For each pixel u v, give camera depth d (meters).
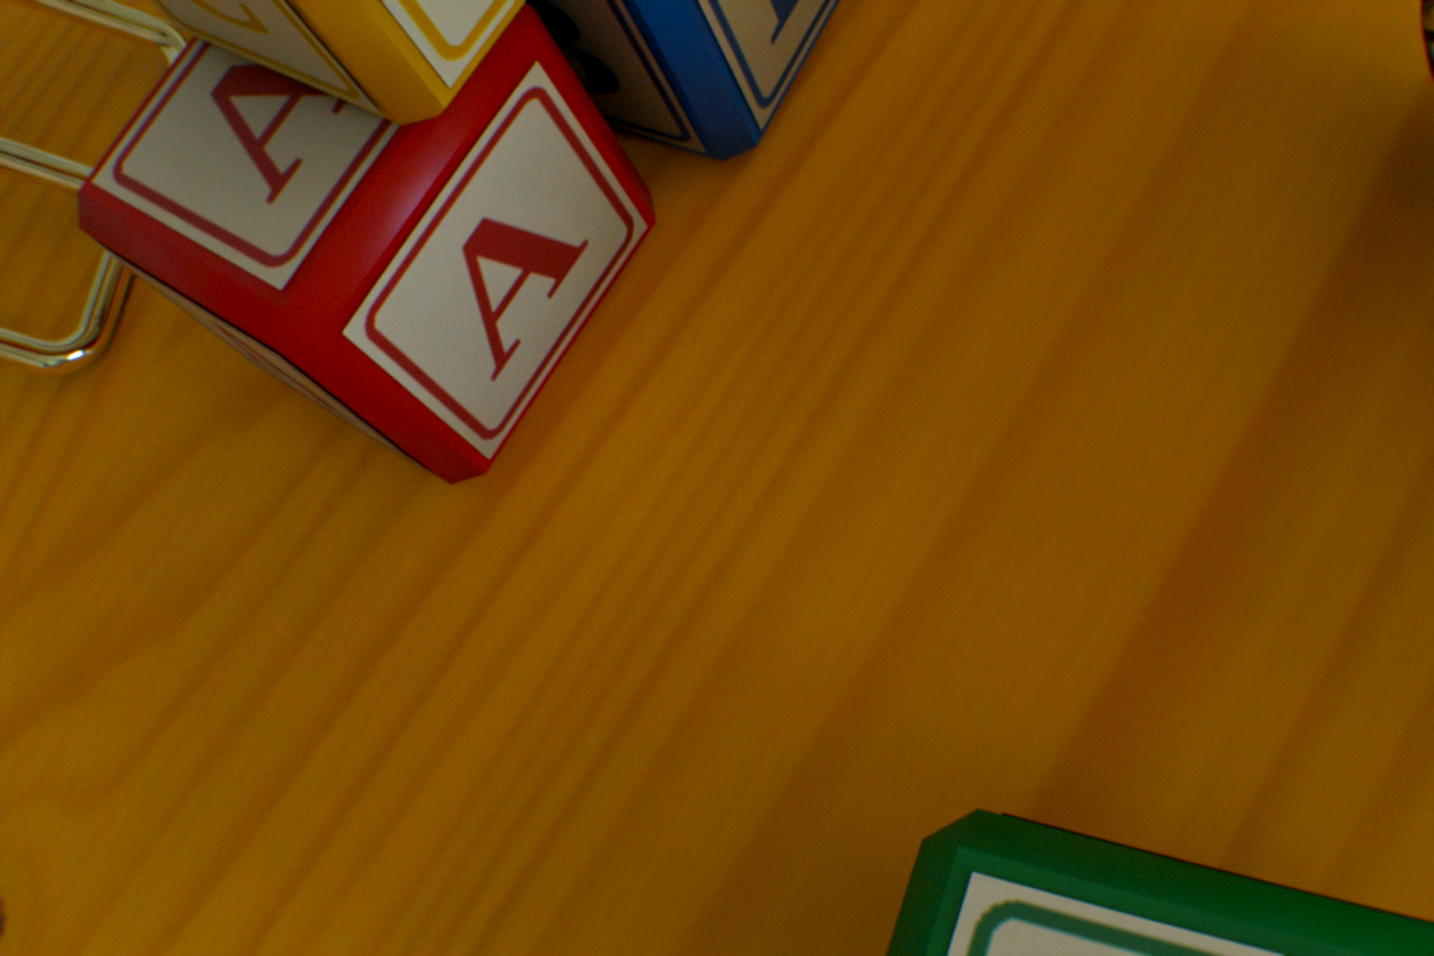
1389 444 0.129
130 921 0.153
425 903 0.144
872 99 0.161
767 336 0.155
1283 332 0.137
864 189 0.158
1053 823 0.127
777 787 0.137
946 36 0.162
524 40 0.130
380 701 0.153
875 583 0.141
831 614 0.141
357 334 0.129
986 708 0.133
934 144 0.157
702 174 0.165
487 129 0.131
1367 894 0.116
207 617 0.165
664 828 0.139
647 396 0.157
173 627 0.166
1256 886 0.086
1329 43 0.146
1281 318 0.137
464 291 0.139
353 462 0.166
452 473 0.155
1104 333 0.143
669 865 0.137
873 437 0.147
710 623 0.145
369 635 0.157
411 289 0.132
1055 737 0.130
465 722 0.149
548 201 0.143
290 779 0.154
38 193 0.202
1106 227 0.147
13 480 0.183
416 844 0.146
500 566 0.155
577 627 0.149
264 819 0.153
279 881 0.150
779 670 0.141
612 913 0.137
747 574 0.146
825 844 0.133
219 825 0.154
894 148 0.158
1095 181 0.149
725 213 0.162
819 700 0.139
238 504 0.169
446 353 0.141
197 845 0.154
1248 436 0.134
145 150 0.138
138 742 0.162
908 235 0.154
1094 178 0.149
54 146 0.205
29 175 0.183
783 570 0.145
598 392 0.159
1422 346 0.132
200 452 0.174
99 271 0.184
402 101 0.121
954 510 0.141
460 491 0.160
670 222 0.164
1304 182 0.142
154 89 0.142
